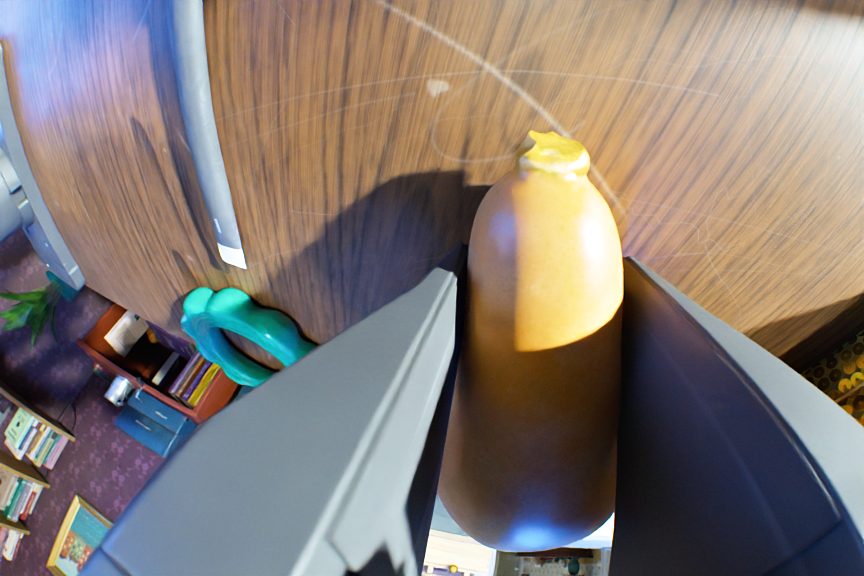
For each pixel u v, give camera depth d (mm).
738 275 71
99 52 52
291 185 82
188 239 107
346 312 118
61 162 87
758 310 77
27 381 809
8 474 549
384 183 77
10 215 88
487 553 1048
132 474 1082
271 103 65
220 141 74
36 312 732
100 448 1075
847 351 68
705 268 73
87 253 139
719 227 64
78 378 1177
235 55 56
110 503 935
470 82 56
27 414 735
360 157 73
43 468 825
